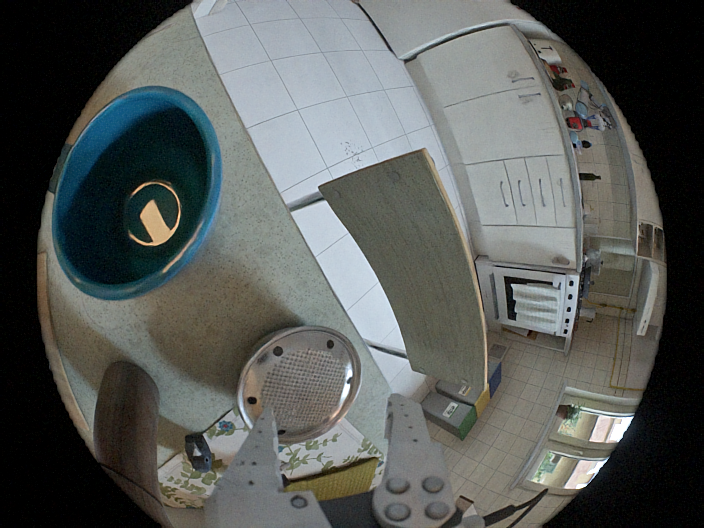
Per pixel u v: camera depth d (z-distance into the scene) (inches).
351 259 46.09
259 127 32.97
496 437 53.56
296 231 8.15
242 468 2.35
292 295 8.31
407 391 61.43
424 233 10.61
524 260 58.83
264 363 6.34
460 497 12.10
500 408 60.79
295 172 37.75
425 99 53.51
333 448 10.09
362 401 10.81
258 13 25.93
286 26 30.44
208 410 6.73
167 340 5.93
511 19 18.25
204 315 6.62
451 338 14.06
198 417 6.50
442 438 62.41
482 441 54.95
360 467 10.88
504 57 29.65
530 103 33.48
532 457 40.37
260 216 7.36
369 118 44.92
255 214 7.26
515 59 28.12
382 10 35.58
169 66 4.33
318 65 36.47
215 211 3.00
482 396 58.25
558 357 61.69
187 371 6.32
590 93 23.98
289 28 30.94
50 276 2.86
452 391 64.34
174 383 6.04
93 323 4.30
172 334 6.02
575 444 35.95
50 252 2.80
